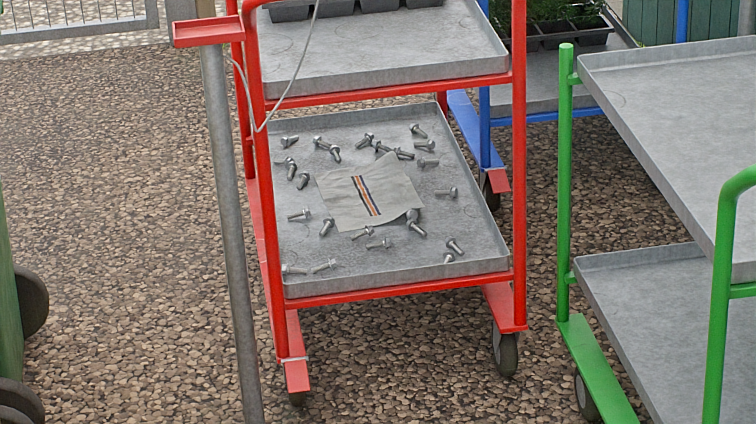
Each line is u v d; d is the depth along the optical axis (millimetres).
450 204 3168
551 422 2929
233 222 2617
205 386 3099
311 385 3082
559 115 2735
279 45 2871
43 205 3856
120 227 3729
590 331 2926
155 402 3058
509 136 4071
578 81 2678
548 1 3889
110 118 4314
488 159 3561
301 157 3405
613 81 2639
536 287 3375
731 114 2495
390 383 3074
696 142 2409
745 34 3395
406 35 2883
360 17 2980
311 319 3306
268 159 2683
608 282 2858
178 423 2990
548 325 3235
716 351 2046
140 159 4065
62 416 3032
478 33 2872
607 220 3630
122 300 3419
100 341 3272
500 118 3542
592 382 2775
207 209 3789
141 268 3543
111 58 4720
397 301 3353
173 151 4099
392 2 2989
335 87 2659
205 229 3697
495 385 3048
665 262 2912
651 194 3736
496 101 3620
